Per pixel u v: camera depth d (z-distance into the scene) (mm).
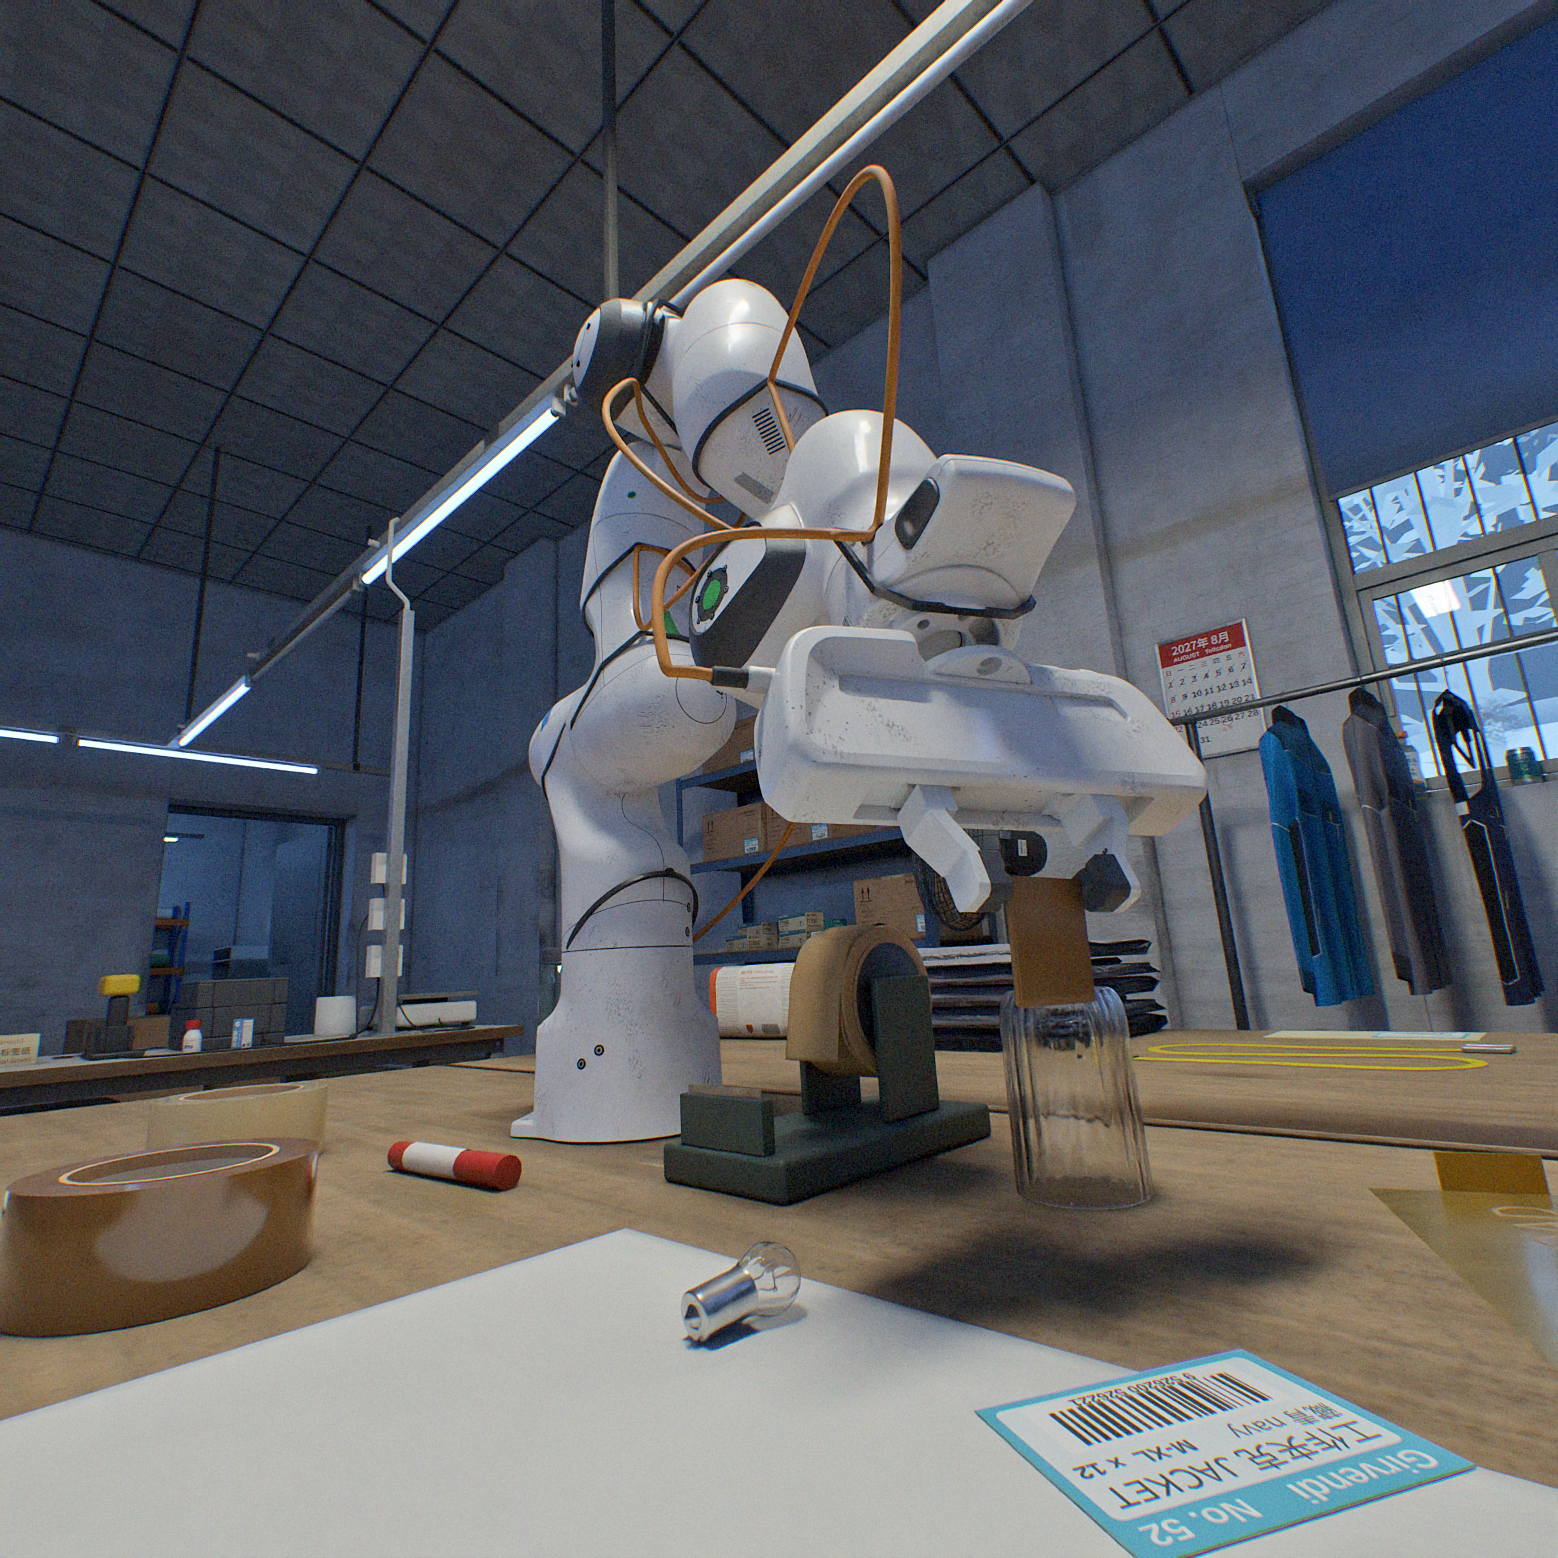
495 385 4574
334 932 6901
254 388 4503
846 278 3984
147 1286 320
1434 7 2699
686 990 687
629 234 3688
